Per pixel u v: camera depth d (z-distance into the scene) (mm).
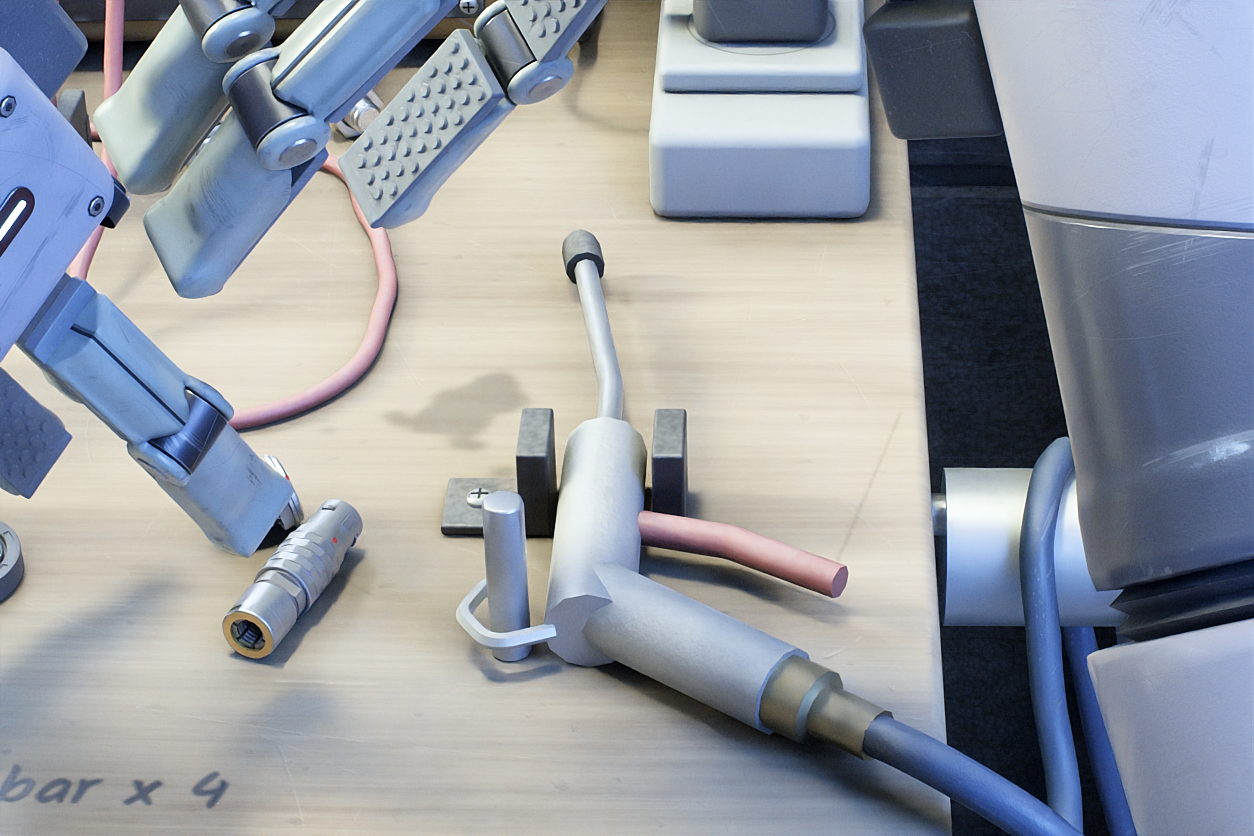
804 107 871
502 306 836
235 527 646
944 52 514
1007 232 1270
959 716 1411
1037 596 799
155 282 852
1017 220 1266
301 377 807
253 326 830
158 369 600
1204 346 433
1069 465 818
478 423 785
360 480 764
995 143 1248
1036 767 1426
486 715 682
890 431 778
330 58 554
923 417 787
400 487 761
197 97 588
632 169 903
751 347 815
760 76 875
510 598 689
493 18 623
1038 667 802
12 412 667
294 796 659
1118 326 443
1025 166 460
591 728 677
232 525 645
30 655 704
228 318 834
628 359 811
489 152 915
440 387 801
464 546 739
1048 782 807
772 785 659
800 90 878
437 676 695
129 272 858
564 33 610
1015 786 634
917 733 643
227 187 579
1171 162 436
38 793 661
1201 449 433
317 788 661
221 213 583
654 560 732
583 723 679
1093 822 1443
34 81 571
